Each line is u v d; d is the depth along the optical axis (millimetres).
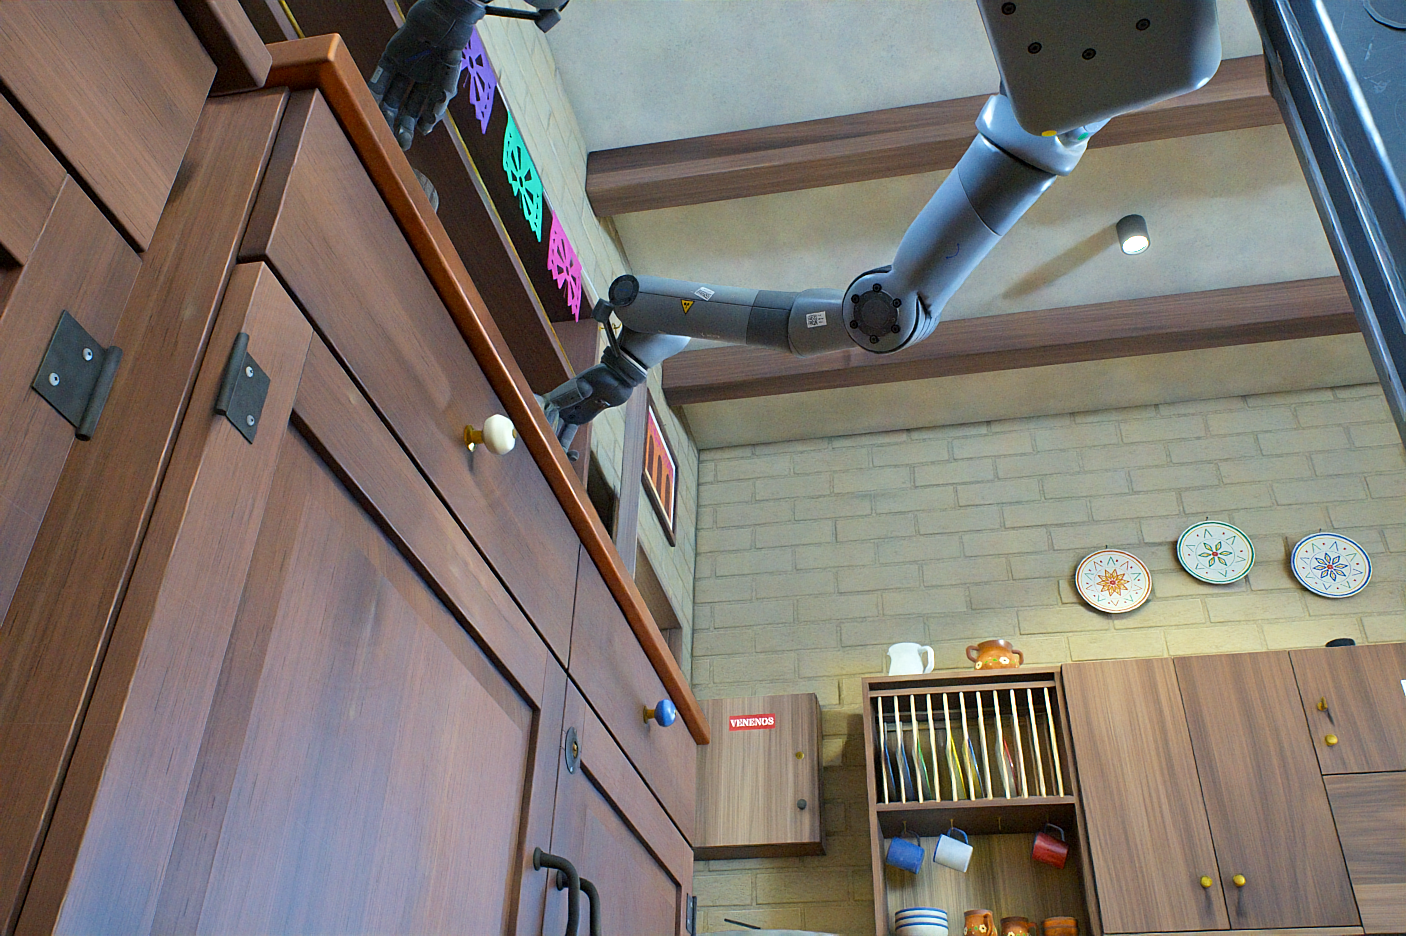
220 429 678
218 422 677
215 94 771
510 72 2821
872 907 3629
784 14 3082
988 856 3633
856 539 4341
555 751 1192
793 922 3649
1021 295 3946
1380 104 610
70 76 612
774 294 1382
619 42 3157
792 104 3315
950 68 3213
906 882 3636
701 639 4234
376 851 815
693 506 4497
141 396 691
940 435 4523
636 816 1469
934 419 4521
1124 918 3204
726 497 4551
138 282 748
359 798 798
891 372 4033
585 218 3355
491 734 1034
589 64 3216
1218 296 3890
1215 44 953
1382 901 3112
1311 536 3996
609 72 3236
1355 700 3405
